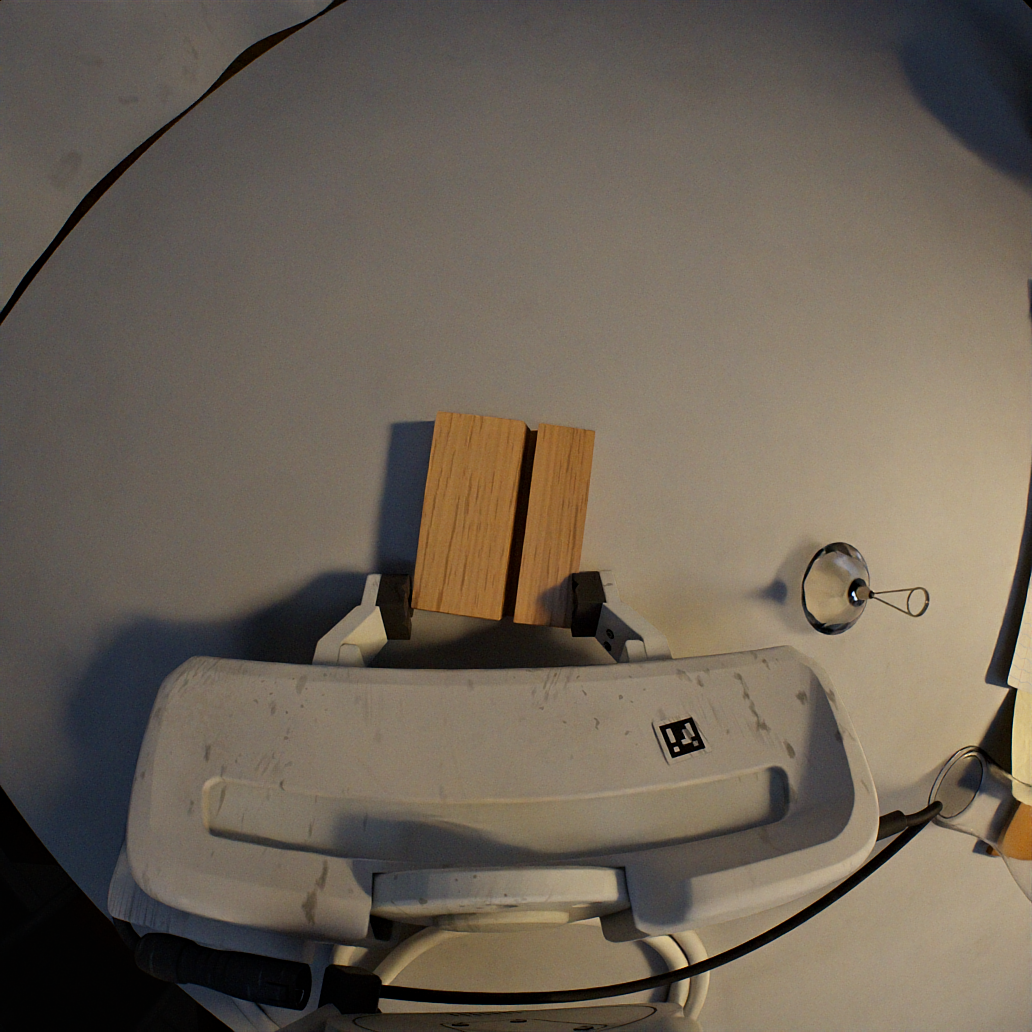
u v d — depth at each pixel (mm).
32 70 117
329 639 142
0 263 171
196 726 105
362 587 187
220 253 190
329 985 79
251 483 187
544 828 95
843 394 188
